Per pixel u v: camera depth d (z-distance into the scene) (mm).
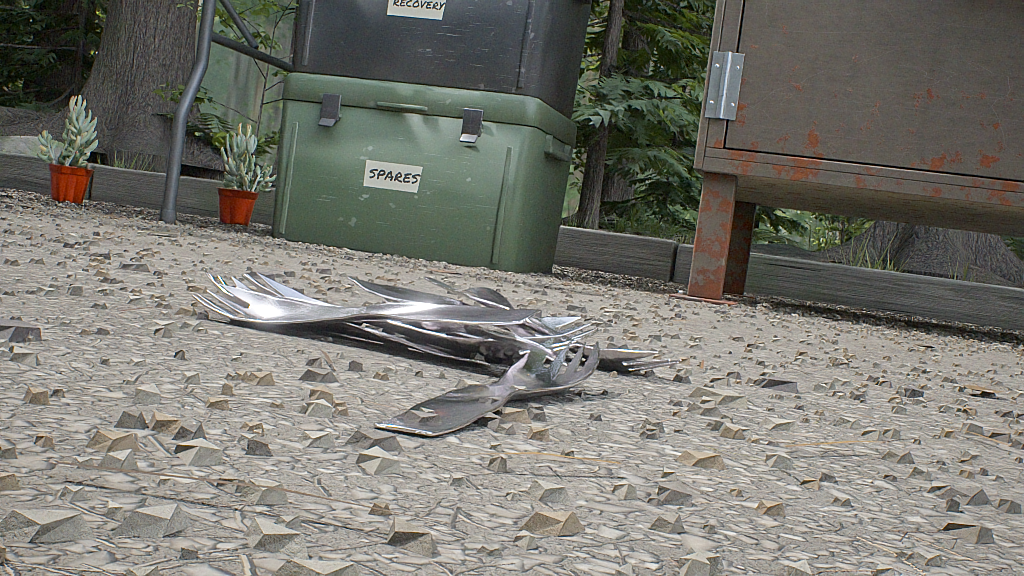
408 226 2006
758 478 318
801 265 2986
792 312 1895
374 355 486
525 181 1962
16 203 1997
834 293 2965
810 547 244
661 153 4642
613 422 387
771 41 1736
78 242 1007
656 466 316
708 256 1783
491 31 1971
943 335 1744
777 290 3001
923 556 243
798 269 2988
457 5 1984
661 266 3080
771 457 345
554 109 2074
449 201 1986
